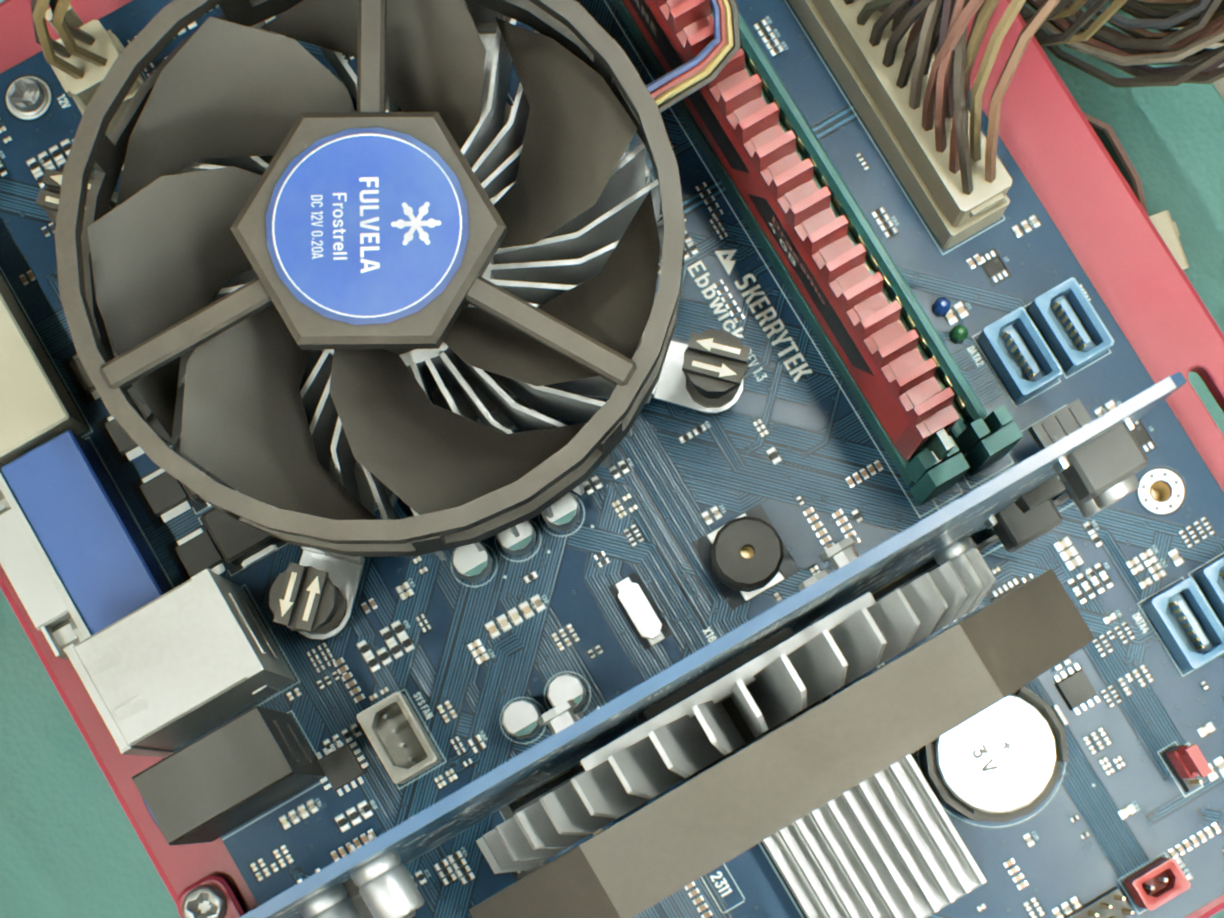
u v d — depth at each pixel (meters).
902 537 0.272
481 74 0.340
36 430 0.373
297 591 0.354
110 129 0.391
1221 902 0.382
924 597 0.294
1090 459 0.283
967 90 0.351
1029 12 0.445
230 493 0.327
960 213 0.371
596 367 0.328
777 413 0.386
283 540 0.346
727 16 0.347
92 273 0.348
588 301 0.345
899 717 0.279
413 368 0.352
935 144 0.367
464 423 0.345
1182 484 0.384
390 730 0.378
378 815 0.378
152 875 0.474
